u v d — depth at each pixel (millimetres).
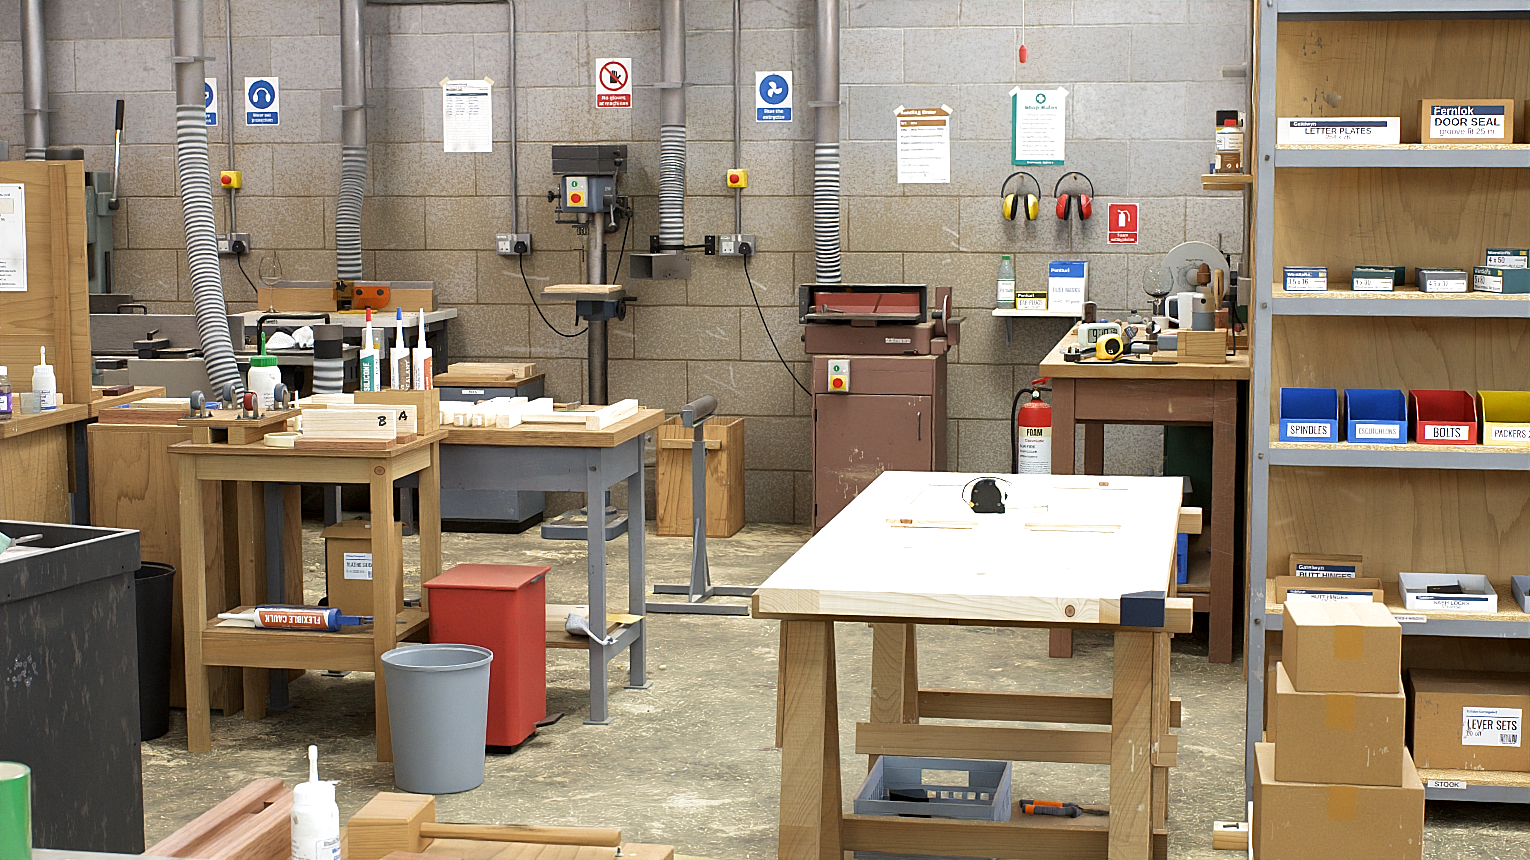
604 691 6521
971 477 5525
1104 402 7244
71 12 10329
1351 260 5746
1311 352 5789
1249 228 7439
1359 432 5427
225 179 10189
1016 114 9616
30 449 6428
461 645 6002
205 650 6189
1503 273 5321
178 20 8241
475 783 5864
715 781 5928
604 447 6504
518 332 10117
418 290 9868
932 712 5652
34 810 4336
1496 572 5767
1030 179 9638
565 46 9935
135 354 8337
